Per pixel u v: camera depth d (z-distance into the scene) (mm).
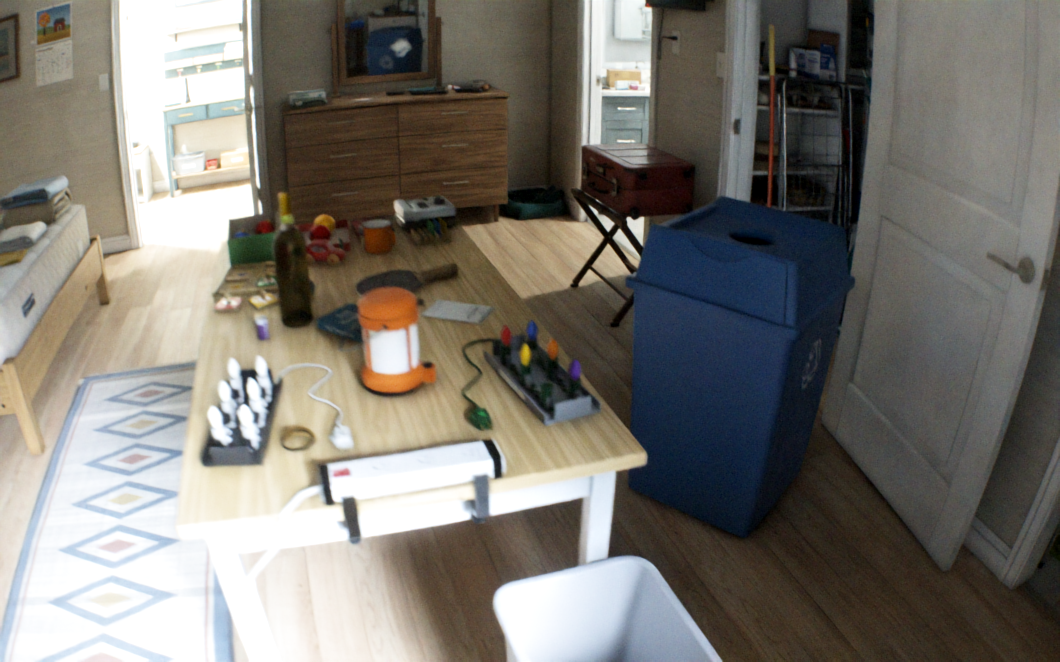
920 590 1755
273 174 4632
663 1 3099
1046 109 1272
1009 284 1516
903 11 1782
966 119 1602
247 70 3489
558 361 1454
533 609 1253
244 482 1079
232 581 1080
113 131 4122
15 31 3517
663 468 2139
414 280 1802
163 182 5916
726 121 2979
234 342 1524
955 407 1777
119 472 2253
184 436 2483
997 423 1583
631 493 2257
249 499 1042
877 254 2160
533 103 4977
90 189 4222
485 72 4781
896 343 2075
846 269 1976
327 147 4204
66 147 4037
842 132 3105
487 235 4546
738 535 2032
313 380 1378
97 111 4022
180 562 1886
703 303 1825
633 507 2193
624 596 1312
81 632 1568
